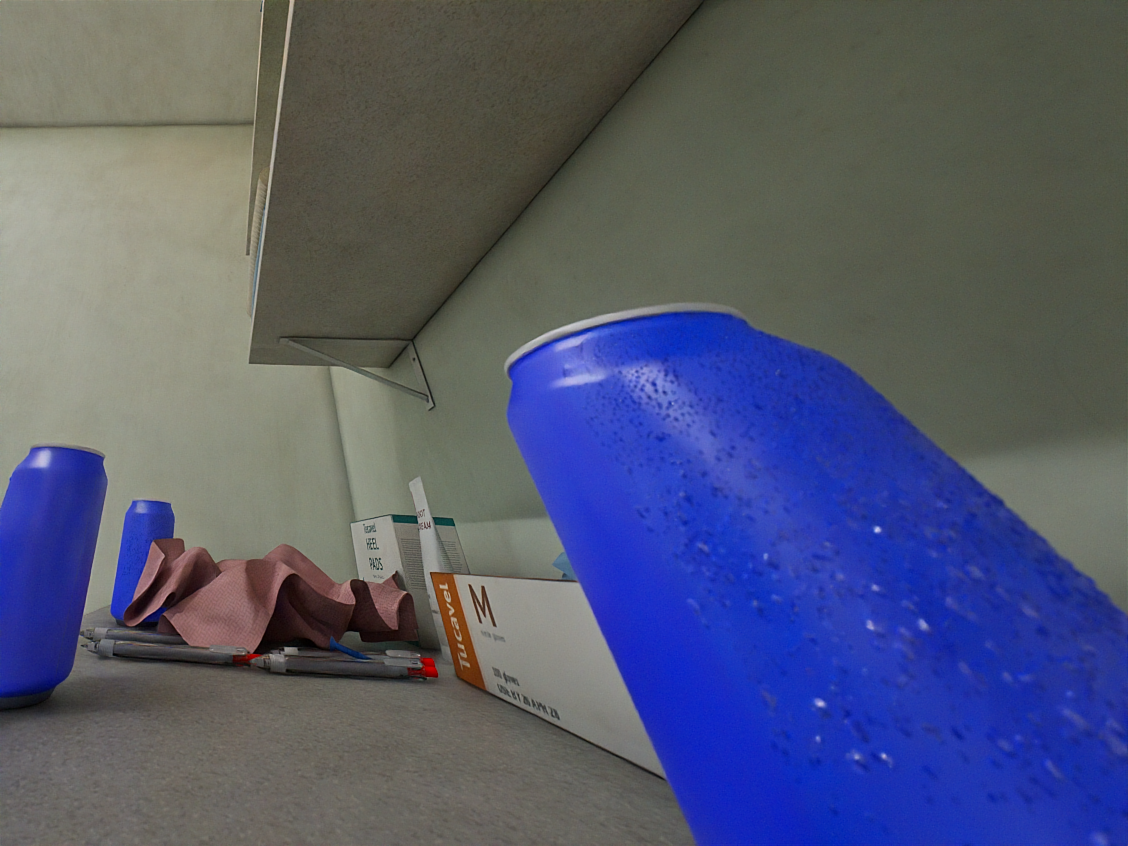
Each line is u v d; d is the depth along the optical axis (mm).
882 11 198
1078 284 152
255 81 2061
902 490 62
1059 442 155
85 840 101
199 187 1897
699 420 76
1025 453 161
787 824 56
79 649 295
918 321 187
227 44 1920
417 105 344
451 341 574
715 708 64
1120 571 144
